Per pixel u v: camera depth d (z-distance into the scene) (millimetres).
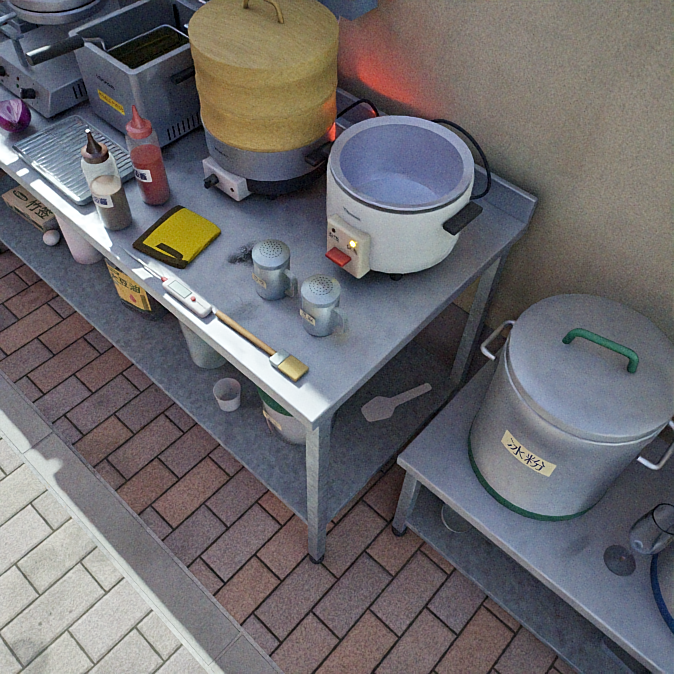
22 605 1590
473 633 1581
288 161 1210
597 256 1255
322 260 1208
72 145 1379
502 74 1162
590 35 1014
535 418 1047
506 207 1288
